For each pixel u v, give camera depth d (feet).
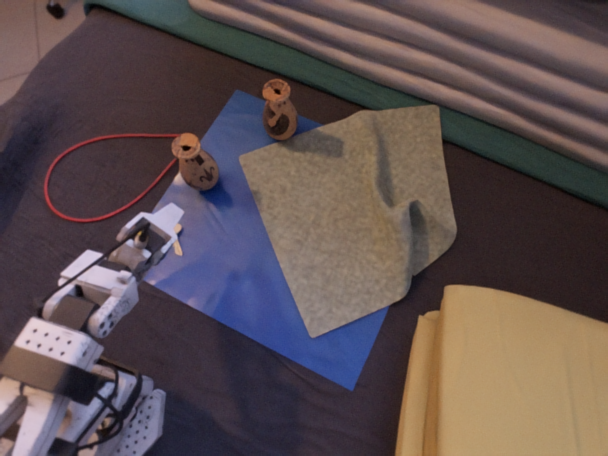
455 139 1.898
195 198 1.847
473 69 1.680
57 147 1.938
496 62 1.566
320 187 1.842
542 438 1.115
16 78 4.786
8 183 1.812
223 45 2.102
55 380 0.910
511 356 1.257
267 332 1.638
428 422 1.260
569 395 1.198
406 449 1.229
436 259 1.735
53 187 1.875
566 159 1.828
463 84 1.754
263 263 1.737
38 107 1.904
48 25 5.071
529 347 1.280
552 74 1.501
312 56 2.050
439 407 1.189
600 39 1.383
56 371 0.920
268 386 1.570
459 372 1.233
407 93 1.942
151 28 2.209
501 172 1.872
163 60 2.129
